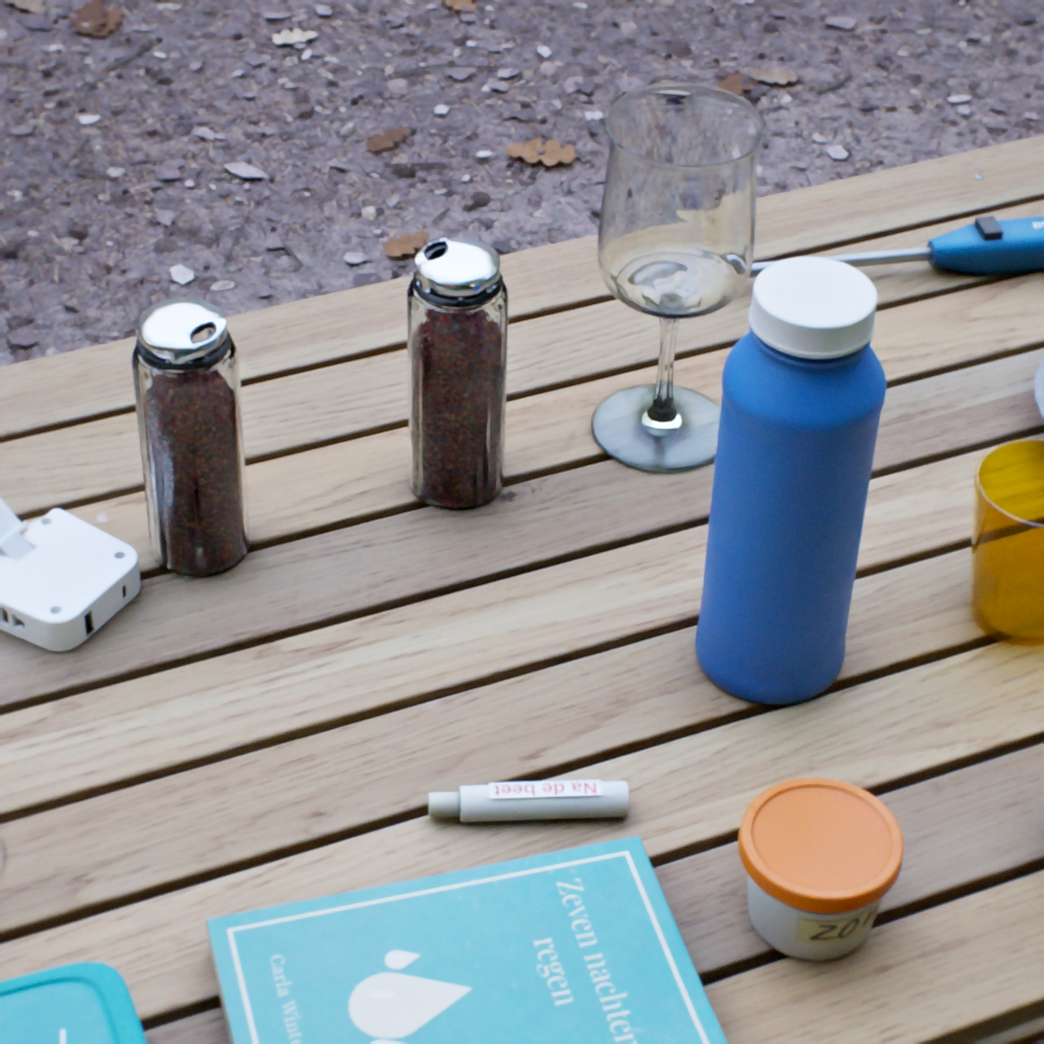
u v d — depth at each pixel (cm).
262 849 103.2
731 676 110.3
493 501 121.8
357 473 123.3
